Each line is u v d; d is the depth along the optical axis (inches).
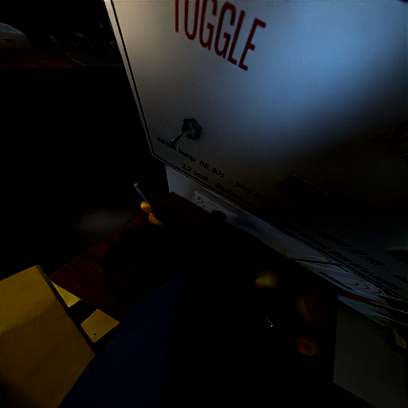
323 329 14.51
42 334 10.48
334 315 15.67
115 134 39.97
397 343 12.56
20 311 10.75
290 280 16.36
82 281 11.03
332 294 17.01
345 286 15.40
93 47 27.51
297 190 2.87
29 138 26.97
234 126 2.57
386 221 2.69
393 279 4.41
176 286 2.07
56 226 36.51
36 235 34.33
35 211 36.91
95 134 35.76
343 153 2.05
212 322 2.25
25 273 11.90
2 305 10.65
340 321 19.89
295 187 2.91
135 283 11.94
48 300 11.47
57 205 39.18
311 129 1.99
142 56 2.30
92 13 29.53
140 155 58.10
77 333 11.00
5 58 20.18
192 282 13.26
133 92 3.10
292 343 10.61
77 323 11.42
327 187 2.70
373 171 2.06
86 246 36.13
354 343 18.84
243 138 2.69
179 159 4.66
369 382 16.90
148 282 10.41
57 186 41.88
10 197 36.92
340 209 3.01
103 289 11.14
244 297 13.90
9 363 9.45
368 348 19.03
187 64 2.07
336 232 3.79
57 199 40.00
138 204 46.41
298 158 2.48
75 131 31.87
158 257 10.49
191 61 2.01
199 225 16.67
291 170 2.78
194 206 17.14
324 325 13.72
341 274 12.99
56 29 25.18
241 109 2.24
